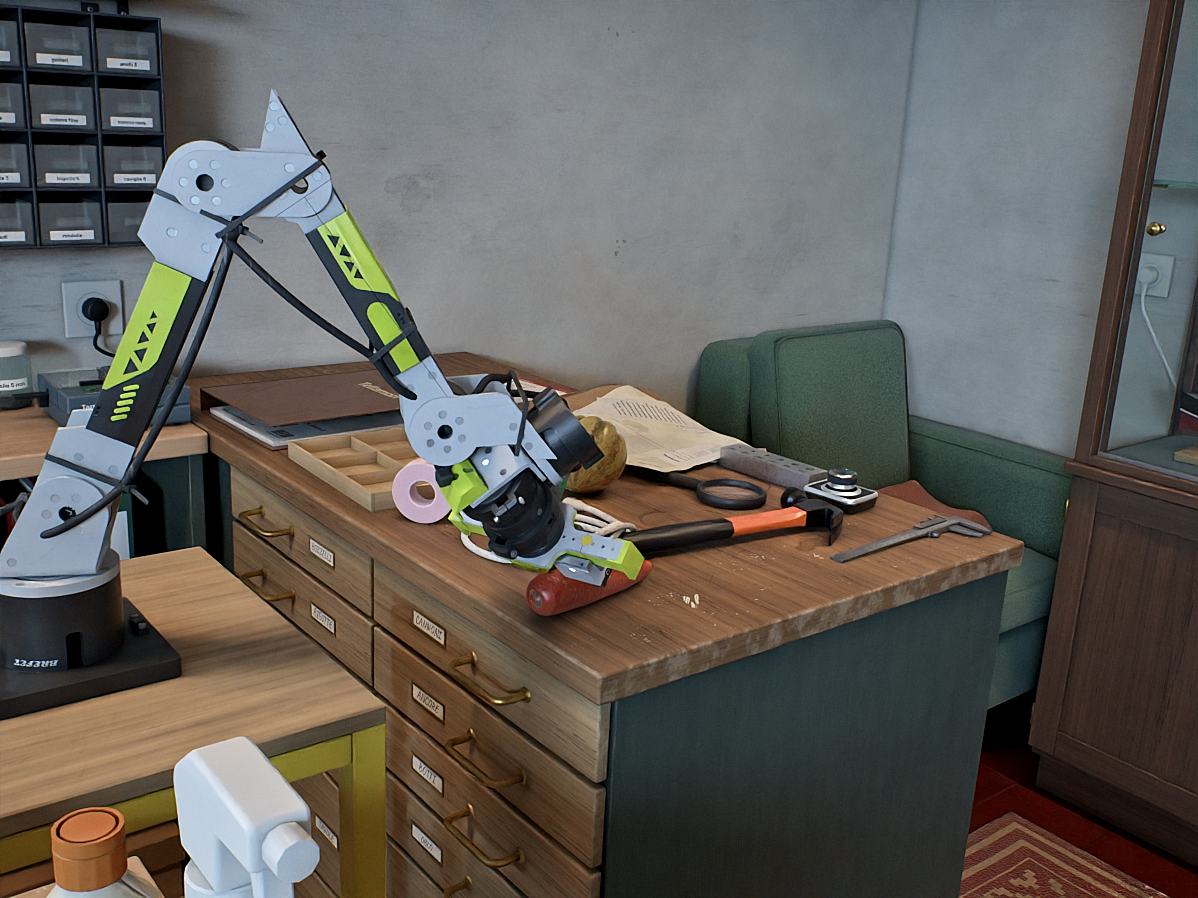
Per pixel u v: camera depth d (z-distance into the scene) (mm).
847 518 1387
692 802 1102
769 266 2688
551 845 1088
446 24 2046
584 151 2292
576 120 2263
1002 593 1359
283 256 1966
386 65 1996
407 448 1515
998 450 2603
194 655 949
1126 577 2143
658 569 1201
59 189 1588
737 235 2602
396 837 1347
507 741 1124
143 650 920
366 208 2038
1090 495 2170
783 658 1134
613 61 2283
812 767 1209
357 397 1689
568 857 1070
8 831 733
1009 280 2692
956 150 2755
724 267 2601
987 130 2685
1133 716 2168
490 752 1153
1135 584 2131
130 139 1766
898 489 2544
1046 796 2355
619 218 2386
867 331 2619
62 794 753
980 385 2789
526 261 2271
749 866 1183
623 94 2317
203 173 818
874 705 1251
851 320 2914
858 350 2564
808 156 2679
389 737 1327
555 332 2357
